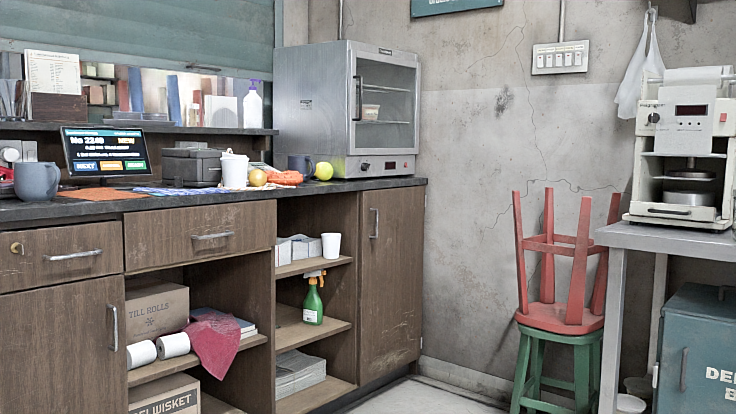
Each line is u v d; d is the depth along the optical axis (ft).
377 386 8.343
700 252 4.547
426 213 8.590
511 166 7.679
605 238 4.997
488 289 8.040
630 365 6.921
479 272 8.108
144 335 6.066
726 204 5.062
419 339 8.735
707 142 5.084
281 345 6.812
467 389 8.375
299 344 6.939
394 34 8.698
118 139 5.987
